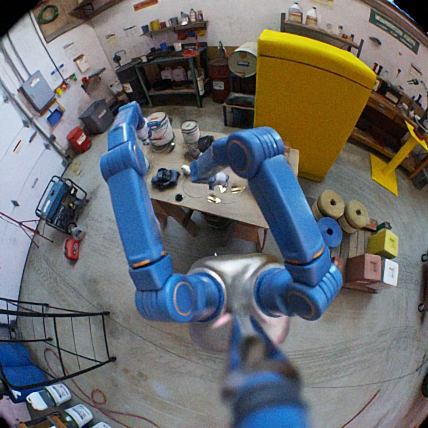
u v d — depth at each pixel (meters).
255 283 0.505
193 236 1.623
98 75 1.810
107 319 1.414
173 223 1.687
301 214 0.306
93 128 2.301
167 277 0.357
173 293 0.341
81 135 2.093
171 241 1.628
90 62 1.640
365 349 1.042
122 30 1.333
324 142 1.210
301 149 1.384
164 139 1.014
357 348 1.070
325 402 0.907
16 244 1.535
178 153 1.031
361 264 1.045
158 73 2.281
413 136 0.842
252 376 0.078
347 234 1.330
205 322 0.495
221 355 1.244
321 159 1.394
